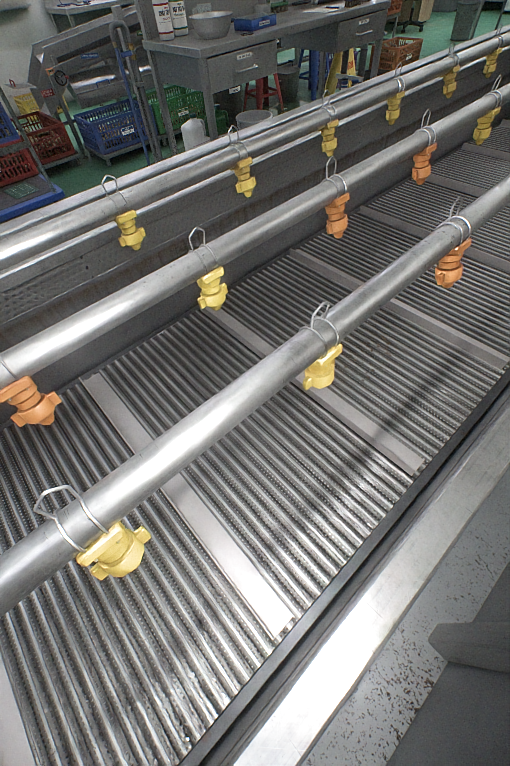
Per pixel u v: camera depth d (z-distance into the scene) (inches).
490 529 27.38
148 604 24.27
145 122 84.72
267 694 18.17
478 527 27.53
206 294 17.78
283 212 18.08
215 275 16.77
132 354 39.21
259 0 90.53
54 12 150.78
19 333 30.92
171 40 76.33
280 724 10.70
